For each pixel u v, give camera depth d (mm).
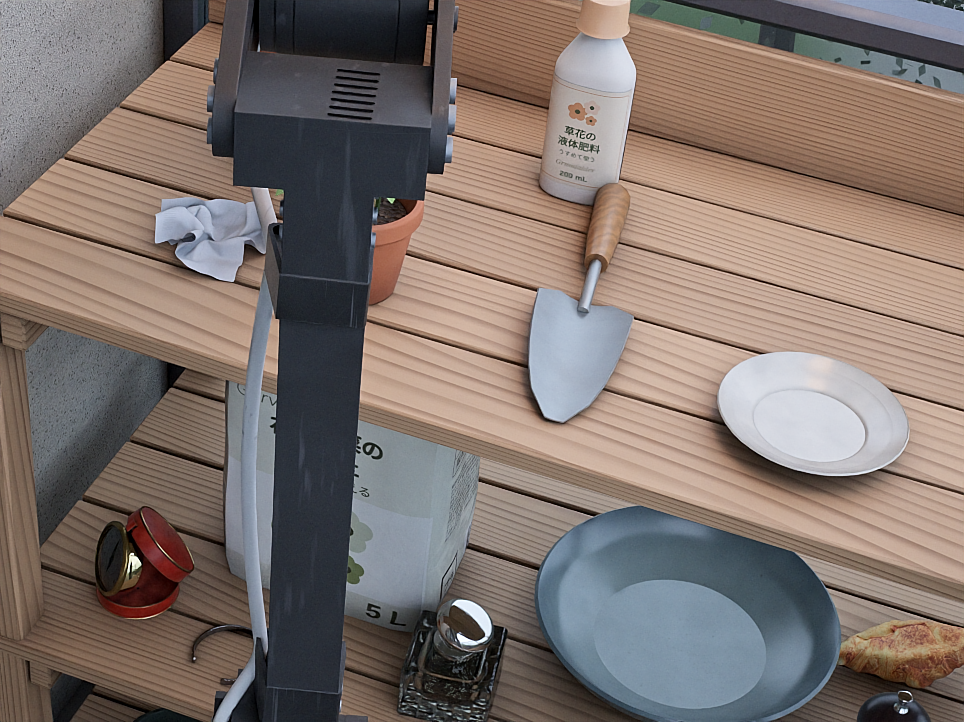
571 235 1369
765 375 1231
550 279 1319
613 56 1331
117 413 1787
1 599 1441
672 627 1538
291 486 718
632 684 1481
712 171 1465
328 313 662
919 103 1404
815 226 1413
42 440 1637
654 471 1158
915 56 1402
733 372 1222
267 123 615
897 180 1447
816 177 1471
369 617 1515
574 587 1542
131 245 1302
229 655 1475
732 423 1179
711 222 1403
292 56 647
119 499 1610
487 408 1193
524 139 1476
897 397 1247
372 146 621
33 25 1408
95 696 1761
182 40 1637
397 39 671
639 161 1466
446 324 1263
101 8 1511
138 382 1816
